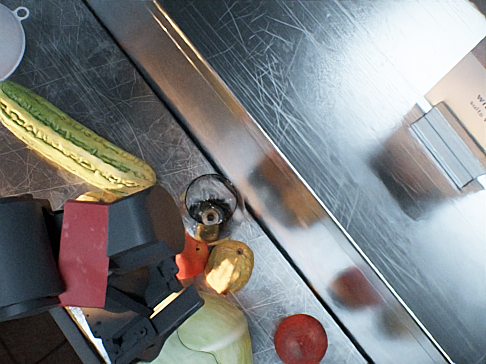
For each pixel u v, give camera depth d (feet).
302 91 1.862
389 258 1.760
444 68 1.904
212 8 1.908
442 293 1.746
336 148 1.827
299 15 1.918
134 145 2.908
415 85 1.886
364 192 1.801
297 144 1.823
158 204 1.500
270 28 1.903
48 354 5.506
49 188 2.840
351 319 2.499
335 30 1.913
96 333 1.800
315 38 1.904
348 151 1.826
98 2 2.761
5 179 2.839
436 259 1.767
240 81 1.858
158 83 2.790
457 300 1.744
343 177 1.807
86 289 1.407
